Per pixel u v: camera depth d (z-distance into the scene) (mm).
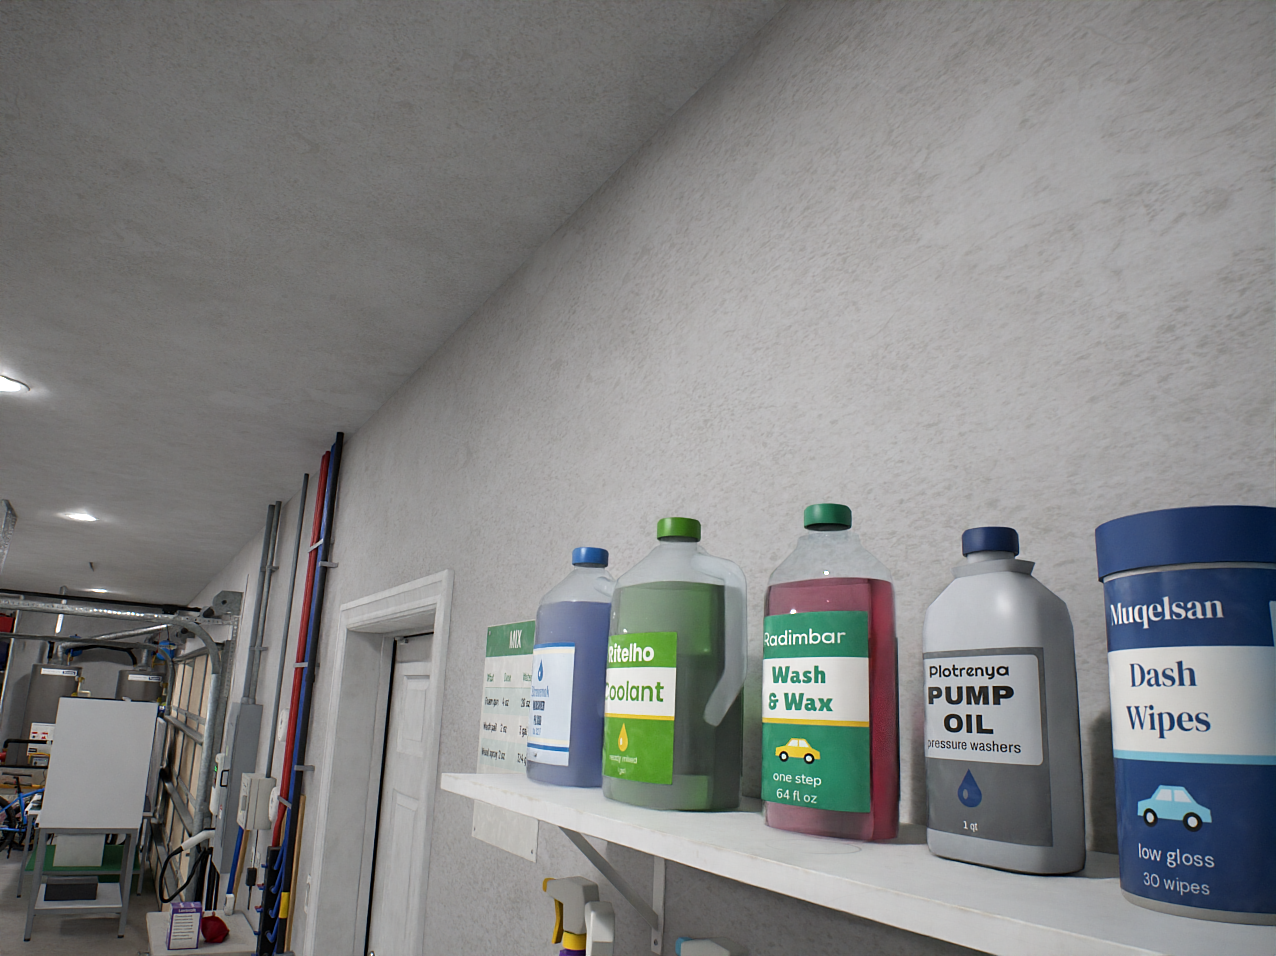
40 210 1809
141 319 2347
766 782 731
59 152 1604
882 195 975
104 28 1288
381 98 1438
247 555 5765
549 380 1725
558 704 1052
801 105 1137
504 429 1899
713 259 1266
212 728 5382
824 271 1043
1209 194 651
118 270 2070
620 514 1385
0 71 1383
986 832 563
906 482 878
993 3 872
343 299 2186
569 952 1061
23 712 10340
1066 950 391
